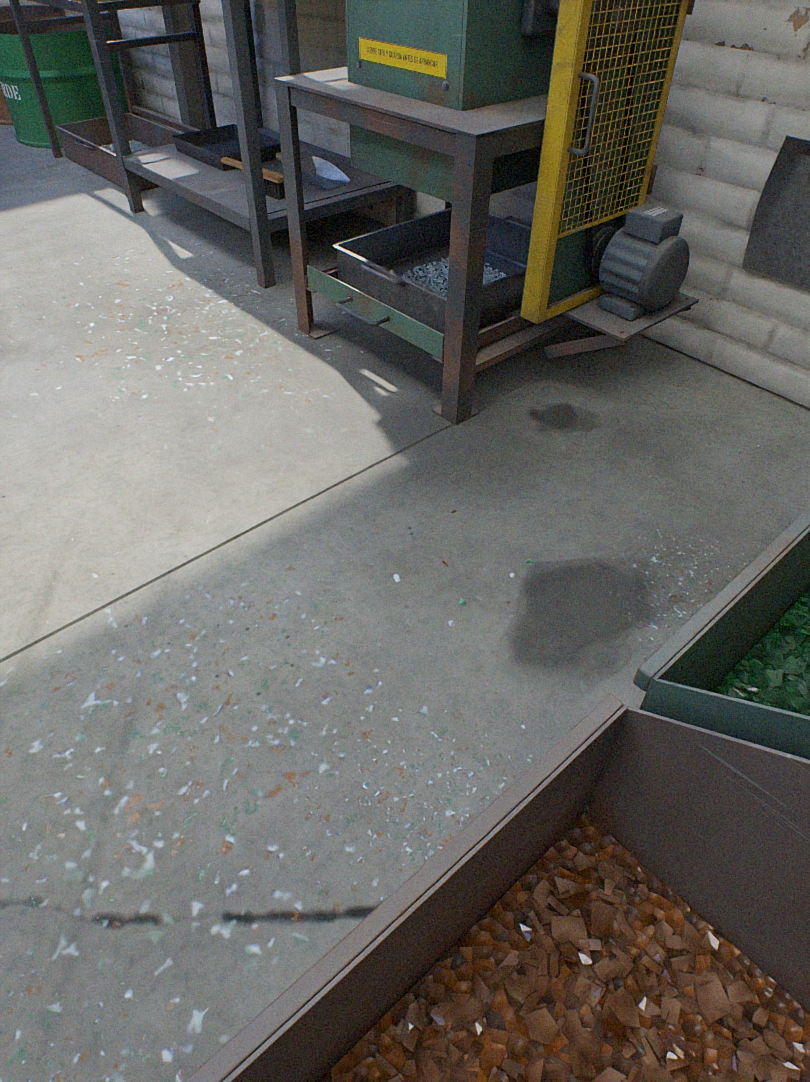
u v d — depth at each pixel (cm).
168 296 209.9
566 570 128.8
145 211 263.1
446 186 144.0
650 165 149.8
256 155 189.6
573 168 141.2
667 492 145.3
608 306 158.0
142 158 245.3
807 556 87.1
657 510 141.2
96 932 83.8
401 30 134.2
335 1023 51.0
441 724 105.3
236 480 146.8
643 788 64.5
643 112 138.8
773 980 62.5
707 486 146.9
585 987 61.9
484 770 99.9
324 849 91.6
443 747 102.5
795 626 99.4
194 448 154.7
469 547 132.9
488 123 126.1
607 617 120.7
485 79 132.2
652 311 159.5
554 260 153.0
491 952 64.2
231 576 126.9
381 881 88.7
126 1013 77.8
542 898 67.5
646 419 164.7
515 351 163.6
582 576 127.7
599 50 124.5
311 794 97.1
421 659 113.9
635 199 157.1
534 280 147.6
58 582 125.3
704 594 124.8
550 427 161.9
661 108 141.9
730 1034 59.6
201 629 118.0
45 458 151.7
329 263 228.5
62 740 102.6
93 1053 75.0
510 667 113.0
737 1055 58.5
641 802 65.8
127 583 125.4
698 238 170.6
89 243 240.0
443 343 153.0
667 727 58.0
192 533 134.9
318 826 93.8
